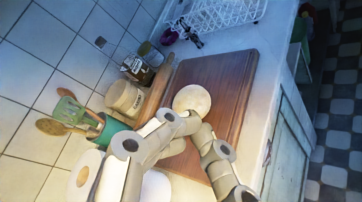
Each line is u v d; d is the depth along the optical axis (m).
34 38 0.633
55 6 0.670
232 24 0.710
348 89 1.169
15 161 0.616
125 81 0.734
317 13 1.462
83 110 0.610
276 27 0.584
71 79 0.717
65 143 0.714
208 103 0.557
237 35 0.669
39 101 0.651
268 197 0.660
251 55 0.568
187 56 0.789
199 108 0.542
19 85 0.613
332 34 1.374
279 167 0.727
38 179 0.661
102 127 0.663
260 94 0.517
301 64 1.130
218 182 0.119
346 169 1.017
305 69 1.155
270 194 0.672
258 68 0.557
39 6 0.639
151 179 0.510
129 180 0.075
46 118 0.647
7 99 0.595
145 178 0.494
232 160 0.128
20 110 0.618
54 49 0.674
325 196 1.019
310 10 1.340
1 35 0.579
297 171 0.917
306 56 1.256
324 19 1.407
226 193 0.113
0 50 0.578
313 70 1.291
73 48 0.716
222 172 0.120
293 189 0.882
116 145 0.085
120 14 0.840
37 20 0.637
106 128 0.672
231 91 0.554
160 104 0.744
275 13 0.610
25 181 0.637
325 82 1.261
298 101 0.820
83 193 0.402
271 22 0.604
